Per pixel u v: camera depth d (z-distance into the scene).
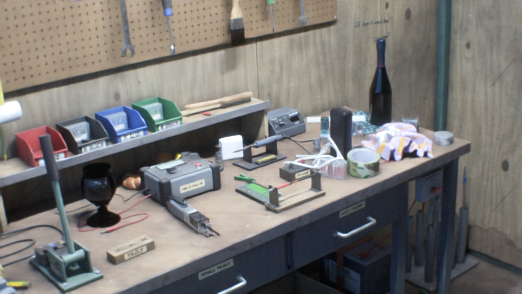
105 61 2.255
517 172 3.272
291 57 2.793
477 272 3.461
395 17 3.134
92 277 1.774
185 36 2.428
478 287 3.334
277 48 2.735
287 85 2.816
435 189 2.541
